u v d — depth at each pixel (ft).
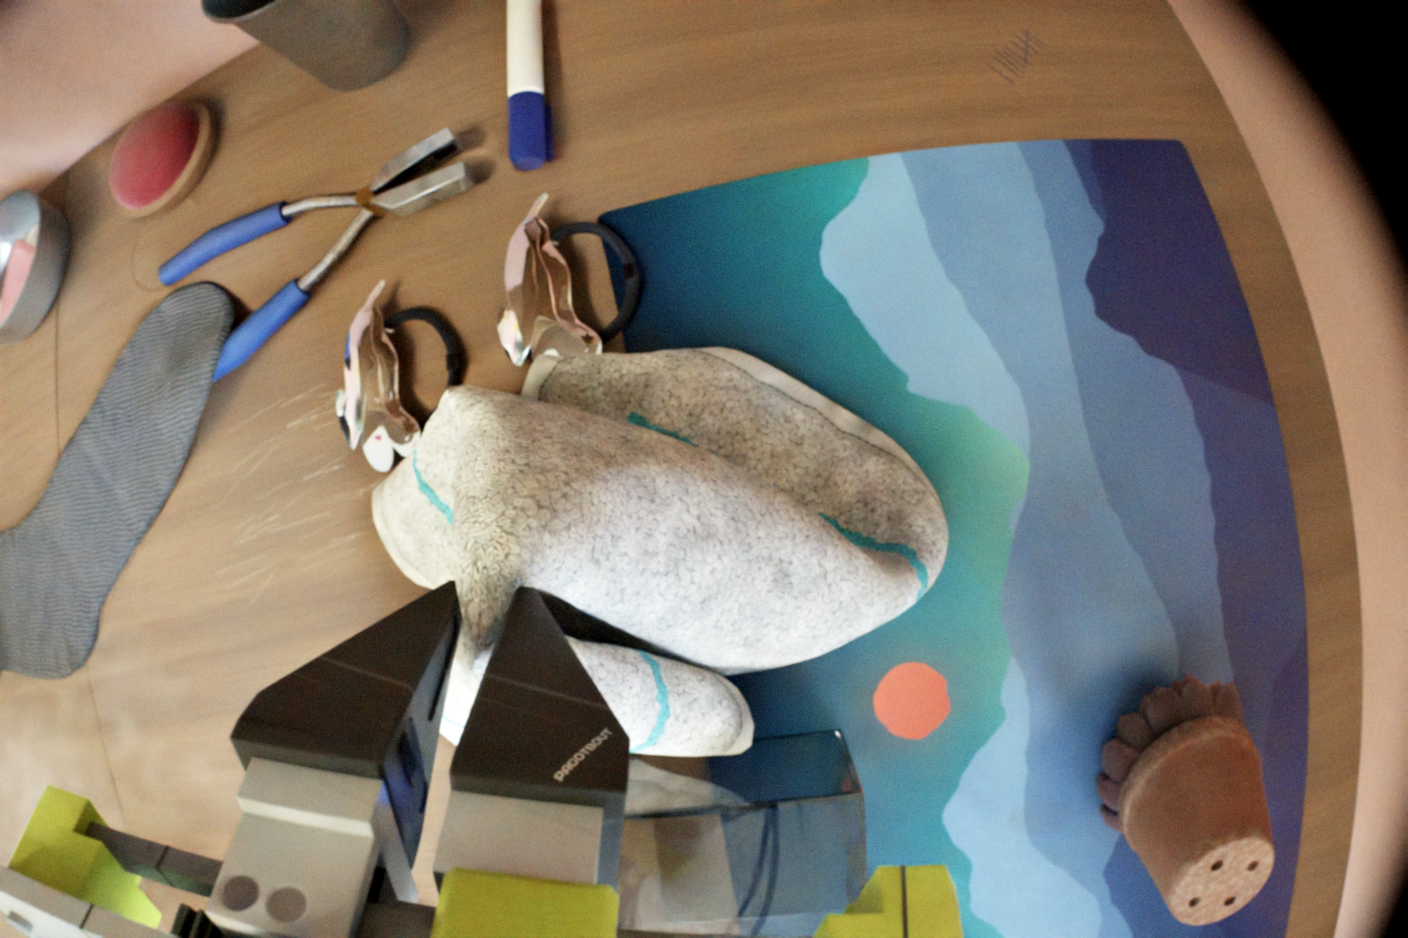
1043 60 0.808
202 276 1.083
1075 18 0.785
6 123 0.932
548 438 0.606
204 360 1.015
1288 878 0.767
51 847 0.351
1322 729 0.758
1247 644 0.790
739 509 0.675
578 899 0.306
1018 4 0.805
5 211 1.103
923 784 0.897
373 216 1.017
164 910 1.161
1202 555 0.805
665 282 0.936
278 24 0.767
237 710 1.093
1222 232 0.766
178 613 1.110
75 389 1.154
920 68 0.851
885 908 0.321
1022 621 0.865
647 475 0.629
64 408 1.162
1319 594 0.758
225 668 1.094
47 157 1.108
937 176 0.856
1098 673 0.845
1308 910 0.755
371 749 0.365
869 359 0.890
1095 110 0.798
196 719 1.112
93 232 1.144
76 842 0.358
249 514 1.073
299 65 0.912
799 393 0.885
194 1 0.884
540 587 0.558
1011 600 0.867
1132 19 0.759
